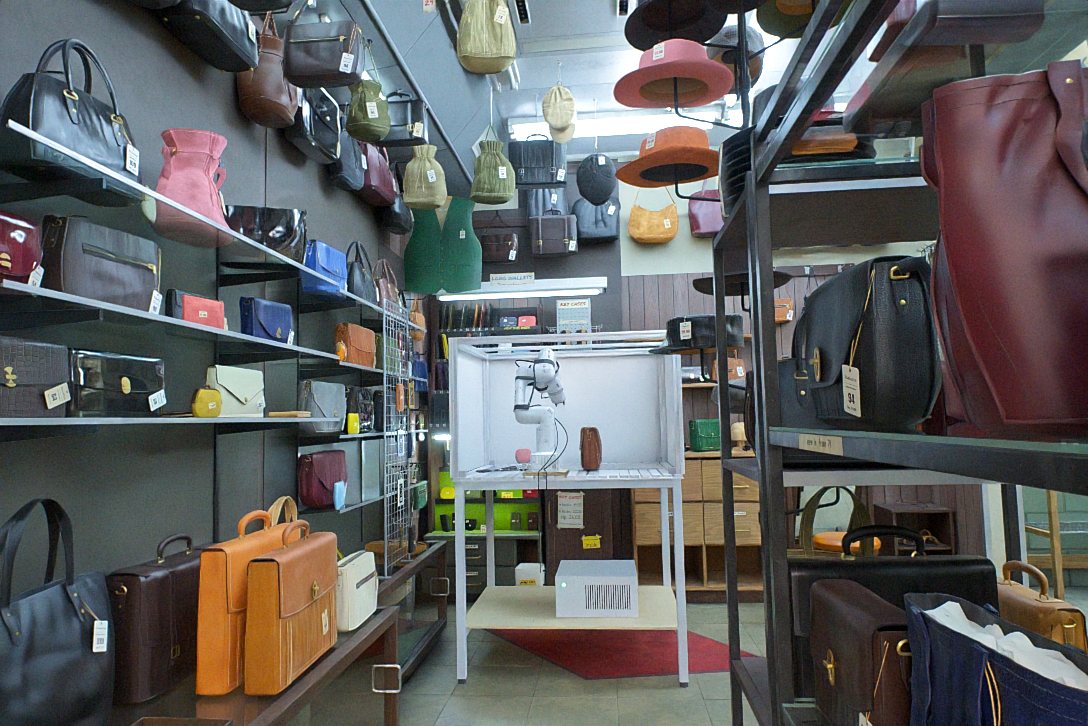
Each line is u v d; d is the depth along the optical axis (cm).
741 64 194.1
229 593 156.7
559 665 306.9
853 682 85.1
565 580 303.1
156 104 187.9
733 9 187.0
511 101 389.9
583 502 413.3
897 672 80.4
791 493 414.4
